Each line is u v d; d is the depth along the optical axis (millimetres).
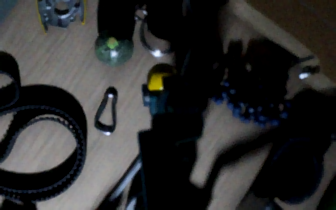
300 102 710
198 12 800
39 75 892
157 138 413
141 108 820
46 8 892
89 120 850
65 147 860
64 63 878
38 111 885
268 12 654
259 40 752
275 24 649
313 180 628
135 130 819
